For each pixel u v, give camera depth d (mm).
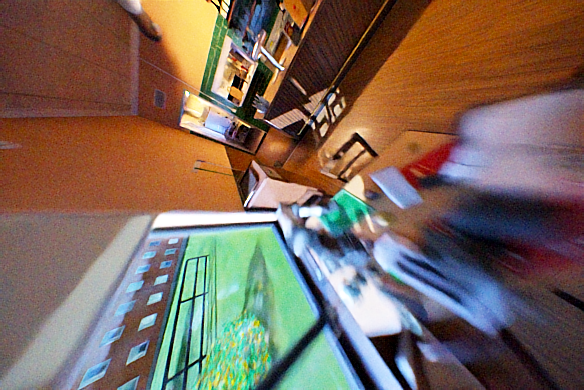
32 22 996
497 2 958
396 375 566
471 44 1012
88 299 391
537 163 129
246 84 2899
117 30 1712
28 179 645
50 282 389
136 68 2191
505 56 873
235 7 2192
